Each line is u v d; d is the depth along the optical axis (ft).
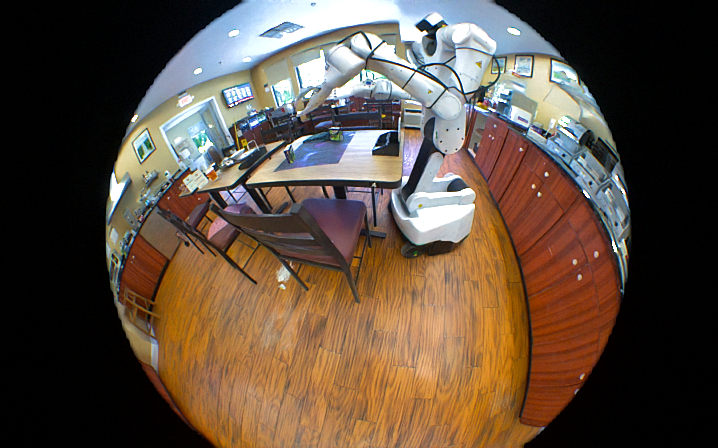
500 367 1.676
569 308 0.930
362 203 2.566
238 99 6.830
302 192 5.644
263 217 0.957
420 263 3.469
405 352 2.330
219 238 2.400
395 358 2.278
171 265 3.848
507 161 3.289
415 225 2.634
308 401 1.723
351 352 2.408
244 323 2.695
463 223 2.872
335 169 1.738
